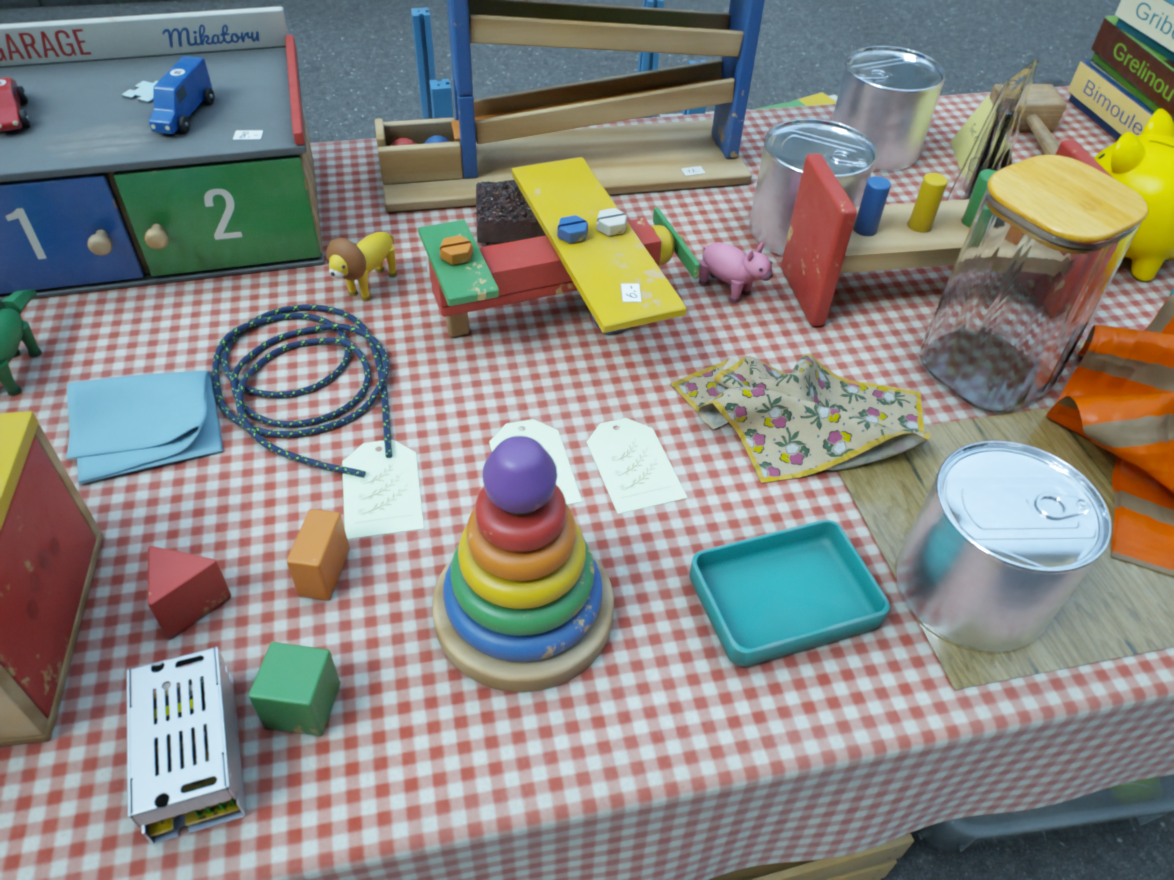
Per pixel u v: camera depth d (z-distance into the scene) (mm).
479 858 526
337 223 890
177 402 696
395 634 586
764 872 1197
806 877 1026
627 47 865
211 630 583
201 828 499
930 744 552
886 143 966
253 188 774
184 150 745
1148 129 846
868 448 672
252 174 765
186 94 763
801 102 2494
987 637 578
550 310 811
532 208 786
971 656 588
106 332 771
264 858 491
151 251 792
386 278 834
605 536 645
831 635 580
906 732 553
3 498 499
